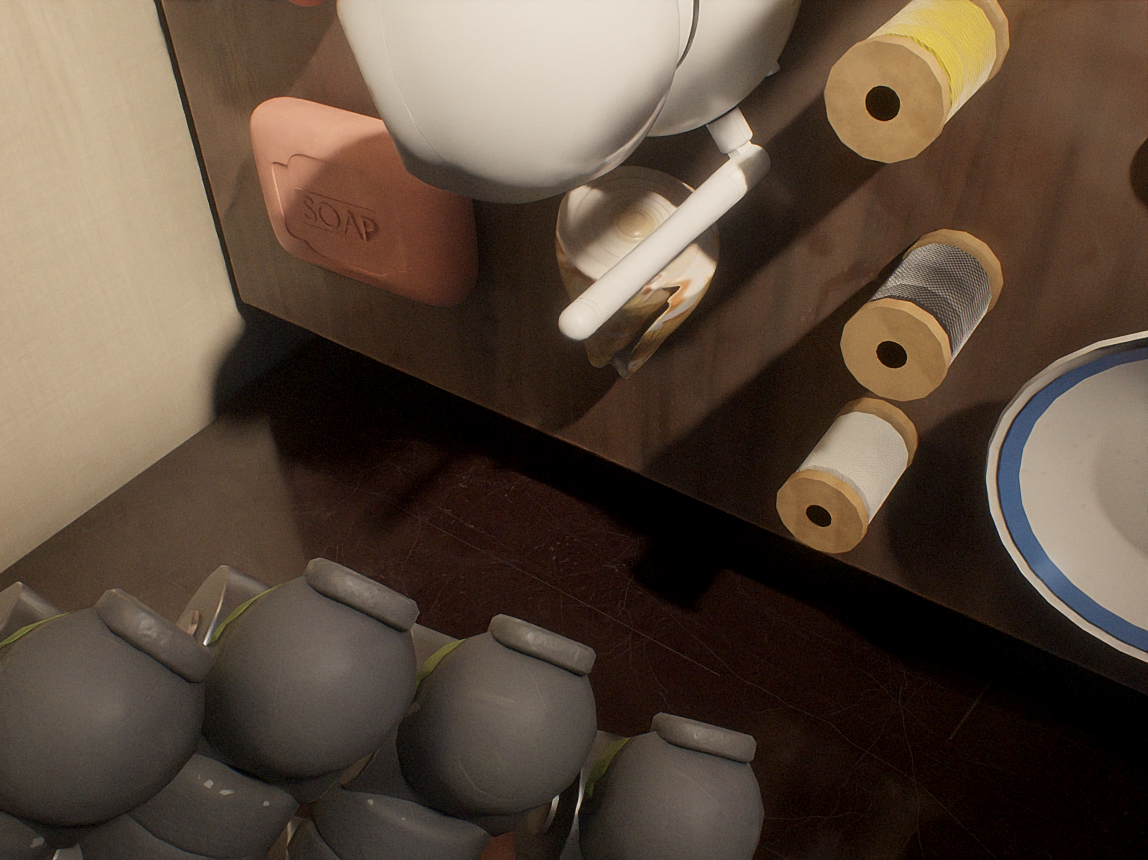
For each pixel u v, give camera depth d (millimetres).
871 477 318
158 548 468
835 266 320
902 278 279
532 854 106
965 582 358
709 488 404
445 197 369
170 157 472
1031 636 355
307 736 77
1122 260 272
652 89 233
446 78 217
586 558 458
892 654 417
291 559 462
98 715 65
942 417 328
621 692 407
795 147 306
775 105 303
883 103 256
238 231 487
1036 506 311
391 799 99
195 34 429
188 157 480
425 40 215
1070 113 260
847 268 318
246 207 473
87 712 65
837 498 311
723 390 373
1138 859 354
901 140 242
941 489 343
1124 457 295
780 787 376
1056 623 346
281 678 77
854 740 389
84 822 68
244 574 92
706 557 457
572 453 507
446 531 472
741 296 346
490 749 87
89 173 443
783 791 375
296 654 77
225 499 490
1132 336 263
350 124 380
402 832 98
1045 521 313
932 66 230
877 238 307
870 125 244
